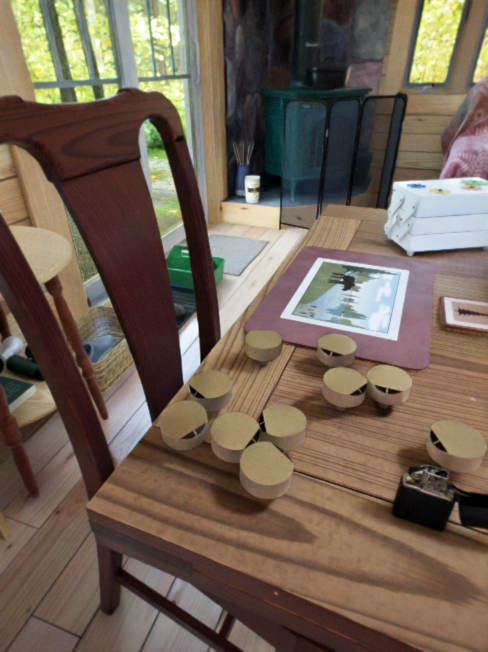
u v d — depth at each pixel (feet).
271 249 9.180
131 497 1.133
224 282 7.820
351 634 0.919
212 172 9.936
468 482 1.172
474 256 2.498
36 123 1.637
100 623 3.112
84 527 3.732
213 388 1.321
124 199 2.083
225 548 1.014
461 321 1.829
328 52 11.193
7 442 3.596
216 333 2.977
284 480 1.033
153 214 2.266
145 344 2.307
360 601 0.918
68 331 4.073
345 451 1.262
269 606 0.998
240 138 10.970
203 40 8.590
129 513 1.093
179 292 7.460
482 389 1.498
